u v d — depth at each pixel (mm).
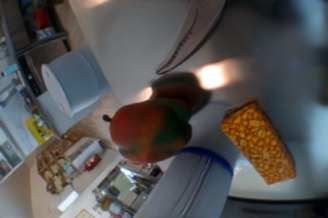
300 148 105
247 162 157
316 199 107
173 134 125
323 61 62
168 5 113
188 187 151
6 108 1439
